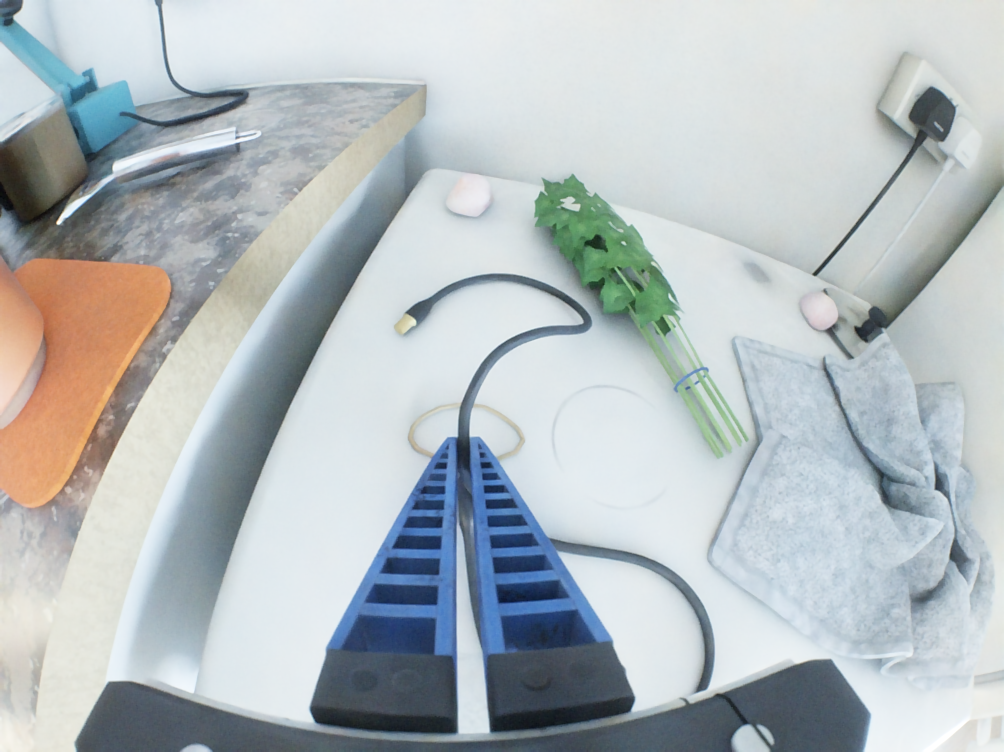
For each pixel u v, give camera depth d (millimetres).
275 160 222
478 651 134
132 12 224
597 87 332
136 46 268
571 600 67
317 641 126
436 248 272
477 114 378
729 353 252
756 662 134
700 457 200
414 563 81
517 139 397
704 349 250
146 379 118
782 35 229
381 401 196
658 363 236
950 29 115
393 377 205
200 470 177
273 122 267
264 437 248
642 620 147
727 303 285
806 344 275
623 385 222
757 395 226
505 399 206
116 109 242
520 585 73
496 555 82
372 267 254
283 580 138
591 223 255
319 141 242
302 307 273
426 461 181
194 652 158
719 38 256
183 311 139
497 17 286
